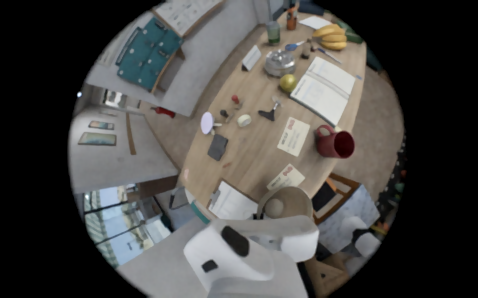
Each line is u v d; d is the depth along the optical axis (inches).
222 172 15.69
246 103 14.00
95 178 17.41
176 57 30.50
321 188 26.97
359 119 26.21
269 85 12.49
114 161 32.91
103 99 79.79
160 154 73.64
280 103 11.61
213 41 36.79
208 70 51.35
